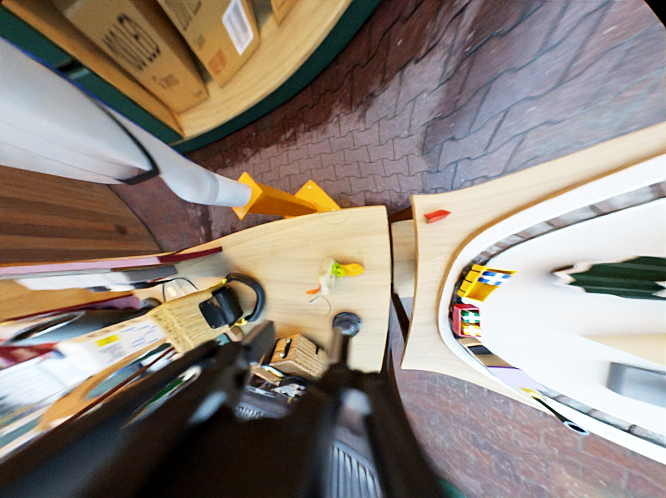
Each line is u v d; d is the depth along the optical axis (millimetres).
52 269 320
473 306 297
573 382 336
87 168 203
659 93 686
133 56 910
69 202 1576
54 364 4137
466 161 778
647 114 697
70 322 522
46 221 1505
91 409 52
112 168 208
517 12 692
